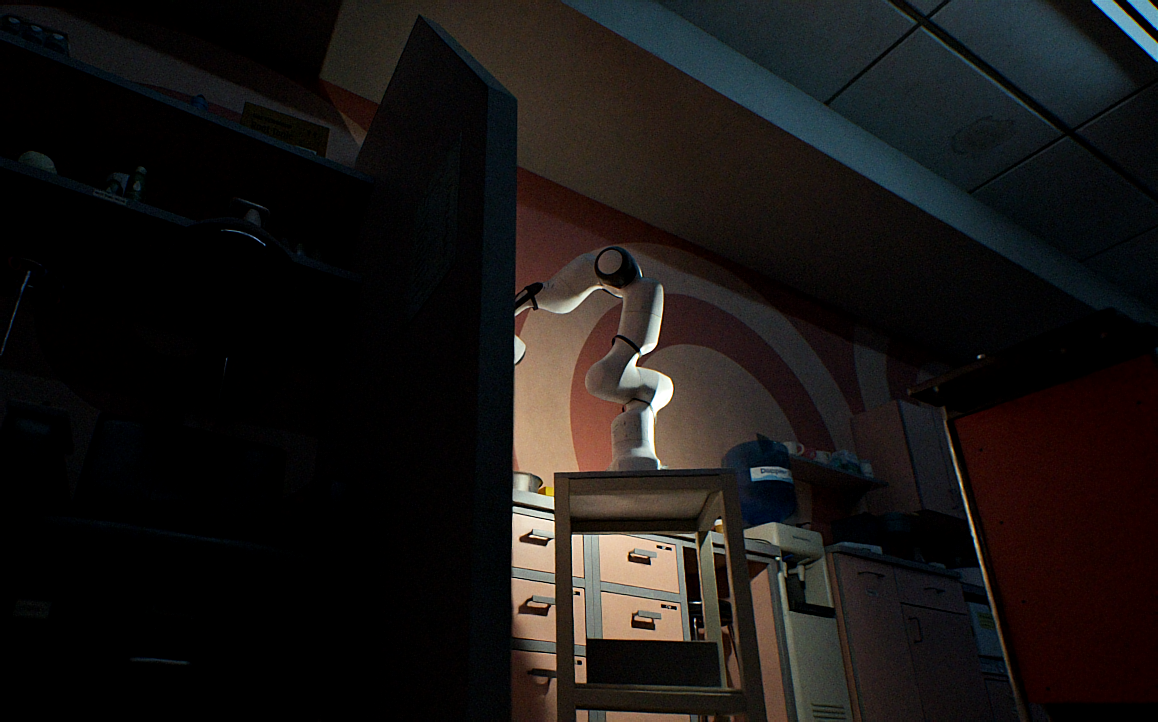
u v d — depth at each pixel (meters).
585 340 3.026
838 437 3.679
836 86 3.127
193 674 1.139
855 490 3.458
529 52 2.667
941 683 2.731
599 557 2.117
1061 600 1.246
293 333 2.367
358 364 1.959
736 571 1.398
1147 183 3.571
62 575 1.100
